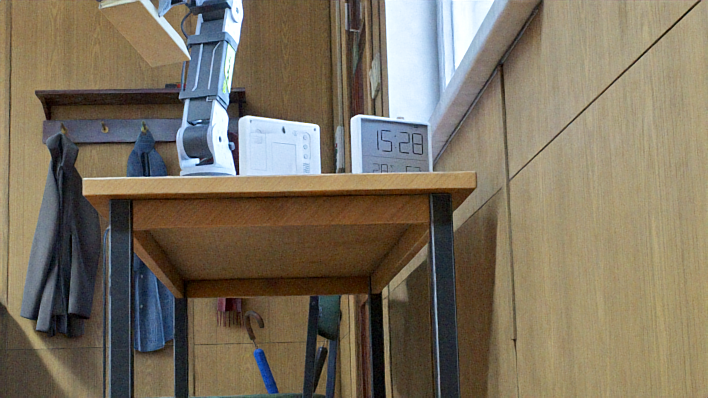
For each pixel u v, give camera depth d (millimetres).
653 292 1004
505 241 1601
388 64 3140
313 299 2815
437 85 3139
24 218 5561
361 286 2752
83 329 5449
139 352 5499
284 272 2629
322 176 1640
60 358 5473
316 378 5262
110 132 5629
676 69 937
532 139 1451
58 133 5515
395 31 3155
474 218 1864
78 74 5683
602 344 1162
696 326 905
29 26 5704
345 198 1674
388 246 2242
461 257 1998
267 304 5570
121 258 1636
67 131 5613
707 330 882
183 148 2090
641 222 1033
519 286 1542
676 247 945
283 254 2313
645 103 1015
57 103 5607
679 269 939
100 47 5710
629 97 1060
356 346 4374
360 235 2083
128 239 1640
